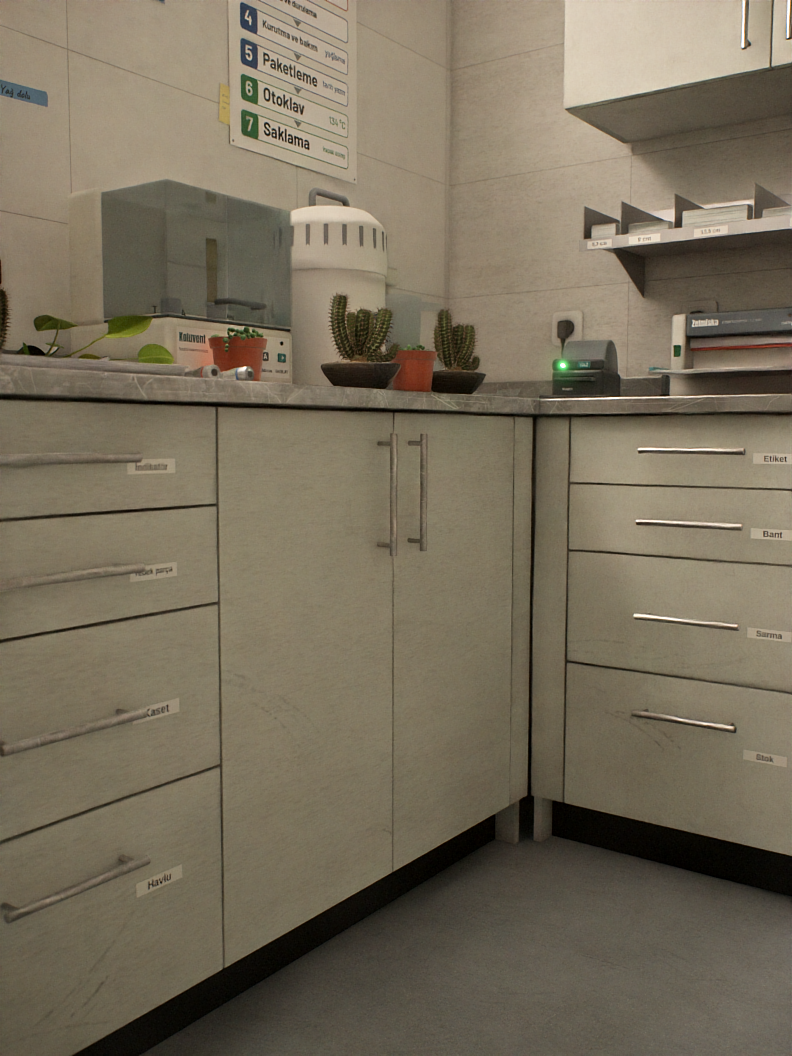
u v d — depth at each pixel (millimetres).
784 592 1775
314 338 1855
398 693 1714
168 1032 1426
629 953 1664
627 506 1933
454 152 2773
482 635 1923
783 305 2302
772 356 2126
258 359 1550
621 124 2336
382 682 1676
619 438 1933
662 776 1930
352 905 1751
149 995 1308
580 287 2586
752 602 1809
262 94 2193
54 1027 1194
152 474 1266
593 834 2096
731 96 2142
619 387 2310
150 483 1265
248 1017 1479
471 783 1920
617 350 2540
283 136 2252
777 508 1772
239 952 1438
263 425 1419
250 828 1442
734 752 1847
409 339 2677
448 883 1923
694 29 2055
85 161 1849
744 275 2347
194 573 1331
